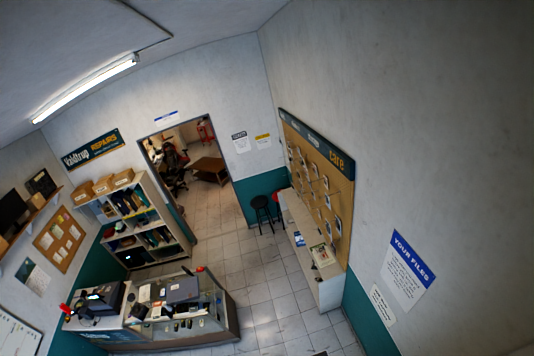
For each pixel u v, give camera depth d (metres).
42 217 1.715
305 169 1.674
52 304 1.433
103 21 0.487
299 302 2.337
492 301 0.334
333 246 1.639
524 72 0.181
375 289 1.165
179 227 3.276
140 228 2.815
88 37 0.539
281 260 2.940
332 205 1.562
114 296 1.635
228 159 2.875
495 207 0.329
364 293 1.368
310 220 2.318
